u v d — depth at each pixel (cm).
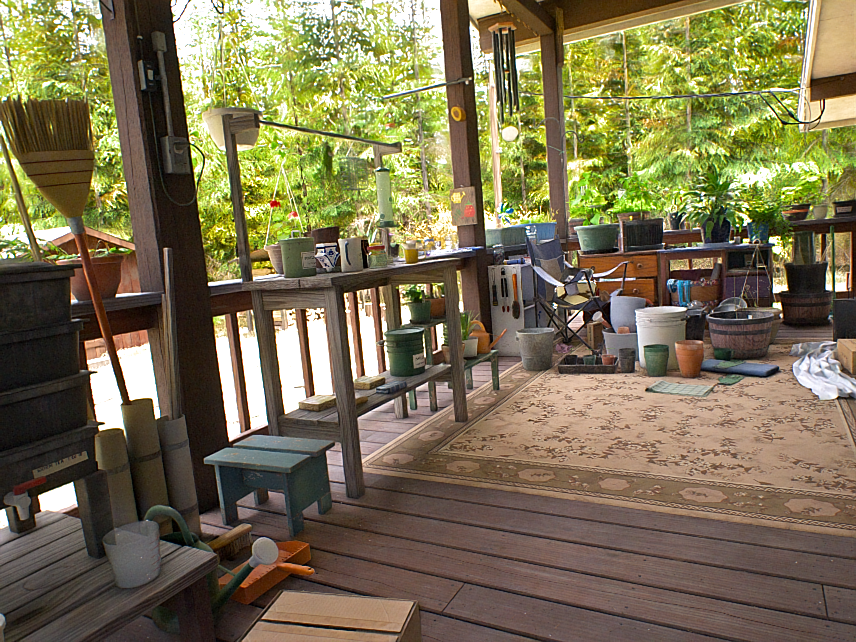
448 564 165.9
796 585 142.6
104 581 119.8
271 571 161.6
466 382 355.7
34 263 120.9
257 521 203.1
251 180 2193.0
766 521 172.4
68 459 123.5
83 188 159.4
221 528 200.0
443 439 268.6
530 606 144.0
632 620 135.5
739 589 143.2
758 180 1558.5
